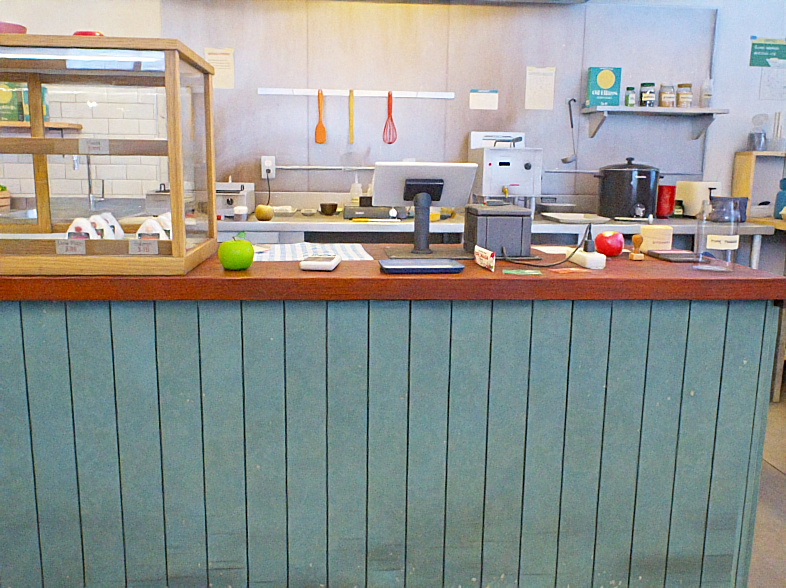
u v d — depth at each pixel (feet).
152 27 11.596
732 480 5.679
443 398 5.348
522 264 5.729
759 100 12.663
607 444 5.530
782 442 9.970
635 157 12.640
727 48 12.447
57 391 5.092
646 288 5.153
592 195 12.698
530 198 11.015
